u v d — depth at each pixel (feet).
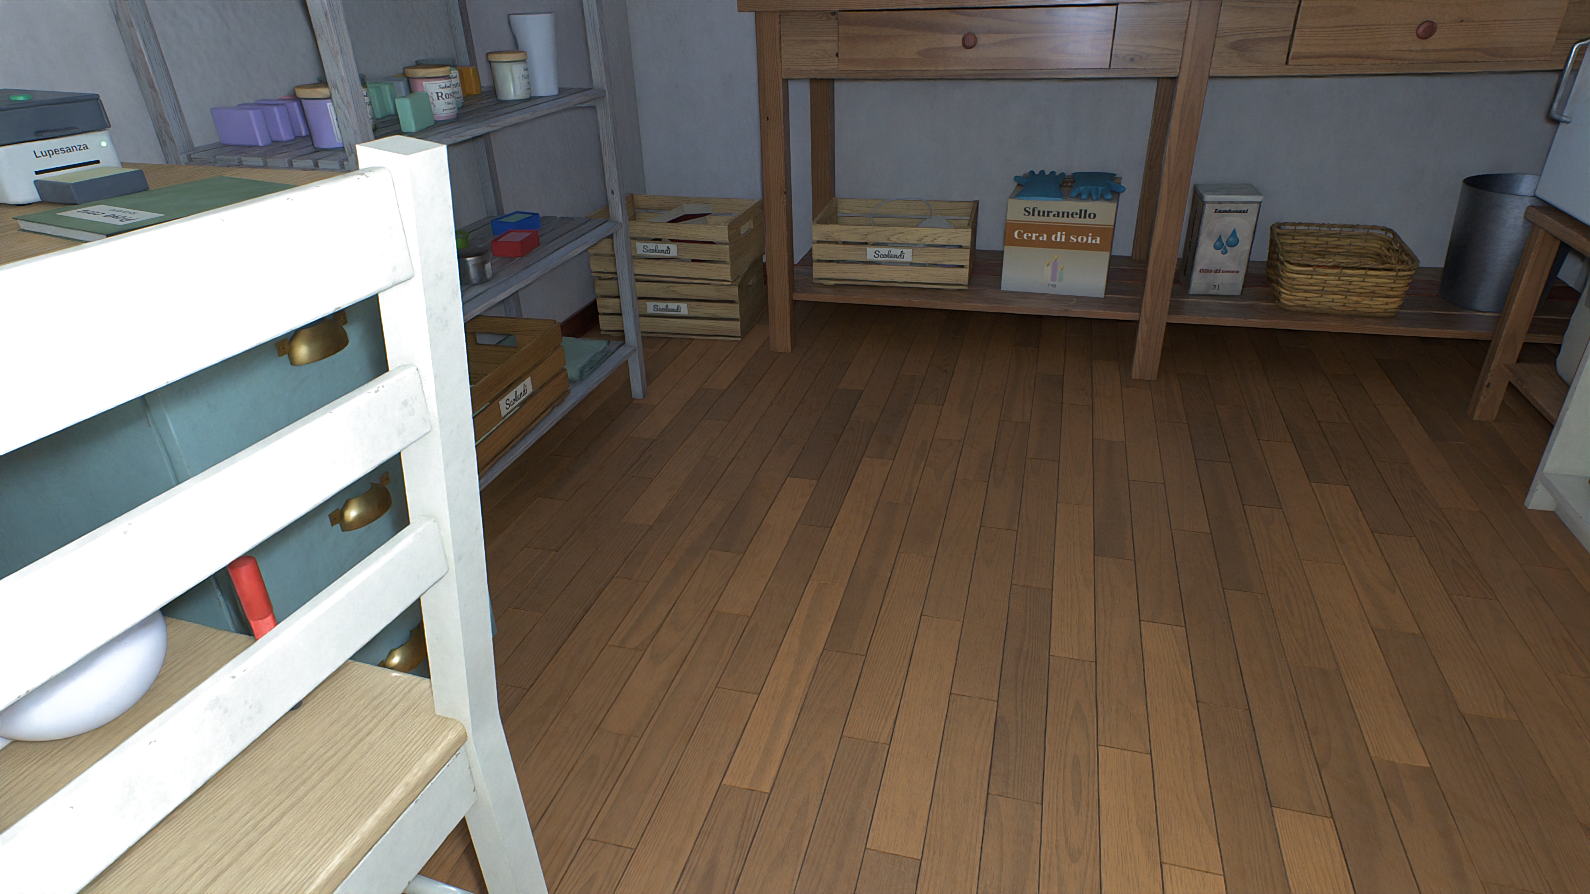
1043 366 7.941
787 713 4.409
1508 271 7.087
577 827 3.876
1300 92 8.054
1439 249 8.320
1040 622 4.947
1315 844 3.720
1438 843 3.720
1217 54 6.492
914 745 4.212
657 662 4.754
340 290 1.588
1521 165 7.895
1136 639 4.810
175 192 3.333
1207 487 6.116
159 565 1.399
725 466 6.551
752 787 4.028
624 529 5.867
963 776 4.050
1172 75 6.618
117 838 1.450
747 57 9.125
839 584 5.296
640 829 3.857
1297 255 8.235
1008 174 8.970
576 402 6.527
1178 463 6.406
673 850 3.762
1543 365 6.576
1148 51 6.590
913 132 9.027
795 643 4.851
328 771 2.213
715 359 8.295
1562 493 5.464
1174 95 6.710
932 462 6.516
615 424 7.194
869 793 3.982
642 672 4.691
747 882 3.624
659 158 9.831
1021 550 5.539
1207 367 7.817
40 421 1.181
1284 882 3.577
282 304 1.485
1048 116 8.648
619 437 6.997
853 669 4.665
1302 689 4.469
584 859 3.740
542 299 8.204
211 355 1.382
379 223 1.651
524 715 4.454
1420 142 7.998
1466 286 7.311
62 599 1.279
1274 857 3.672
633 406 7.473
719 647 4.841
